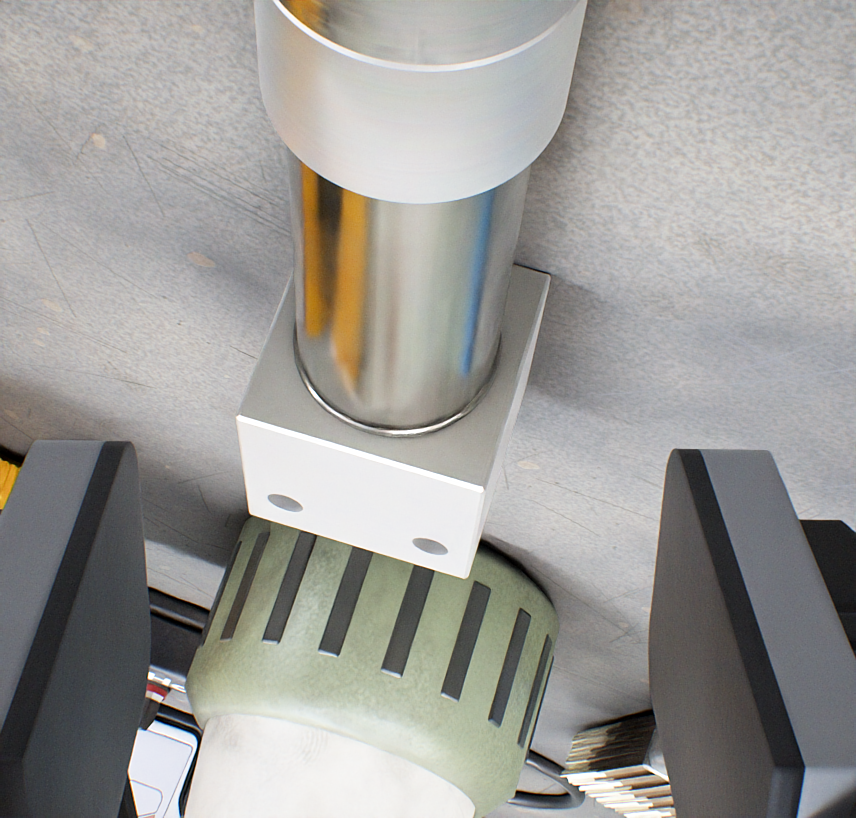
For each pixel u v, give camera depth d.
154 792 0.511
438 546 0.228
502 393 0.209
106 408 0.310
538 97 0.146
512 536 0.306
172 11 0.191
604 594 0.319
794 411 0.231
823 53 0.164
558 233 0.208
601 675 0.365
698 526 0.103
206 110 0.207
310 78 0.142
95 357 0.290
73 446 0.110
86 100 0.214
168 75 0.203
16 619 0.092
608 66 0.176
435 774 0.299
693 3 0.163
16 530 0.100
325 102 0.143
